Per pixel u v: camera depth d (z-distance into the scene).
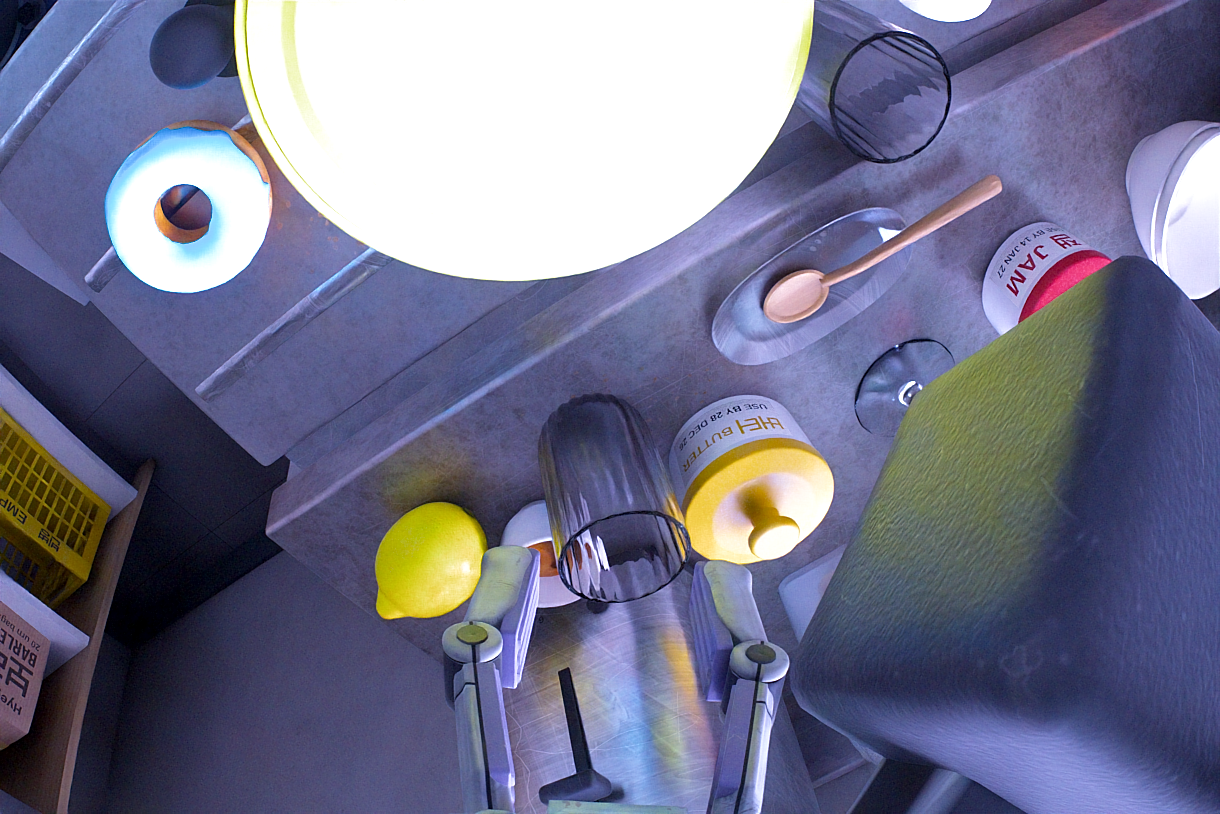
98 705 1.468
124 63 0.311
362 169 0.295
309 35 0.255
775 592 0.580
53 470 1.239
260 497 1.571
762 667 0.143
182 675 1.455
